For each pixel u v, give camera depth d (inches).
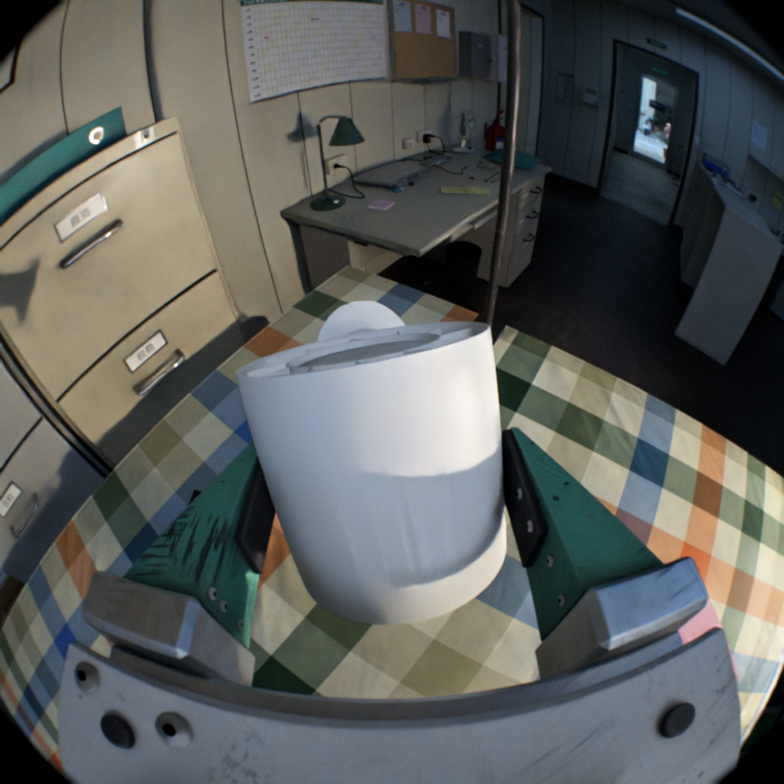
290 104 44.78
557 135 128.93
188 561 2.16
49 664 9.90
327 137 54.48
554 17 81.73
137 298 21.97
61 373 18.41
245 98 38.38
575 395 23.77
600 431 21.81
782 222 72.30
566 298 84.90
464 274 80.39
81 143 14.81
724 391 64.10
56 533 20.59
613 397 23.49
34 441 17.44
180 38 23.67
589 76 97.19
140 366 24.51
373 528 2.67
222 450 22.02
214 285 27.45
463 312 29.49
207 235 25.29
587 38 82.04
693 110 75.23
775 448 51.96
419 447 2.58
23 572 16.72
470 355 2.72
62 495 20.81
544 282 89.19
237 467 3.13
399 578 2.79
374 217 51.40
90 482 23.34
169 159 18.45
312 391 2.45
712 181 62.77
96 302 19.11
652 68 142.16
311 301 31.21
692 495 18.01
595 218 118.58
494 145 92.34
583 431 21.91
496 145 92.12
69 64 13.16
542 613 2.49
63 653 11.15
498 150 70.06
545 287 87.77
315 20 35.87
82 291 17.76
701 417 60.24
